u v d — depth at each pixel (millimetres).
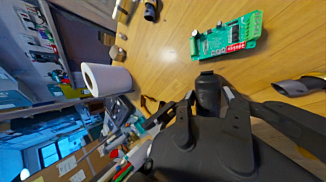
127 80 257
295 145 95
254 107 57
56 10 616
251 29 73
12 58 937
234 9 93
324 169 87
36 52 899
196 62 134
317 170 90
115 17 184
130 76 266
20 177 1322
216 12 102
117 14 179
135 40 206
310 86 67
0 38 791
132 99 311
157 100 223
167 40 153
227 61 110
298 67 79
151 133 69
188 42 132
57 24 674
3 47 845
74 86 1210
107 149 355
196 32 94
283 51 81
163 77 186
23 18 762
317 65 73
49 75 1190
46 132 2399
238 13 92
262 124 107
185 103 89
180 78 160
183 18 126
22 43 895
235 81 111
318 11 66
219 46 97
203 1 107
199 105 107
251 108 57
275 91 92
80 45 1212
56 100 1727
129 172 635
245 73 103
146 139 341
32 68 1105
